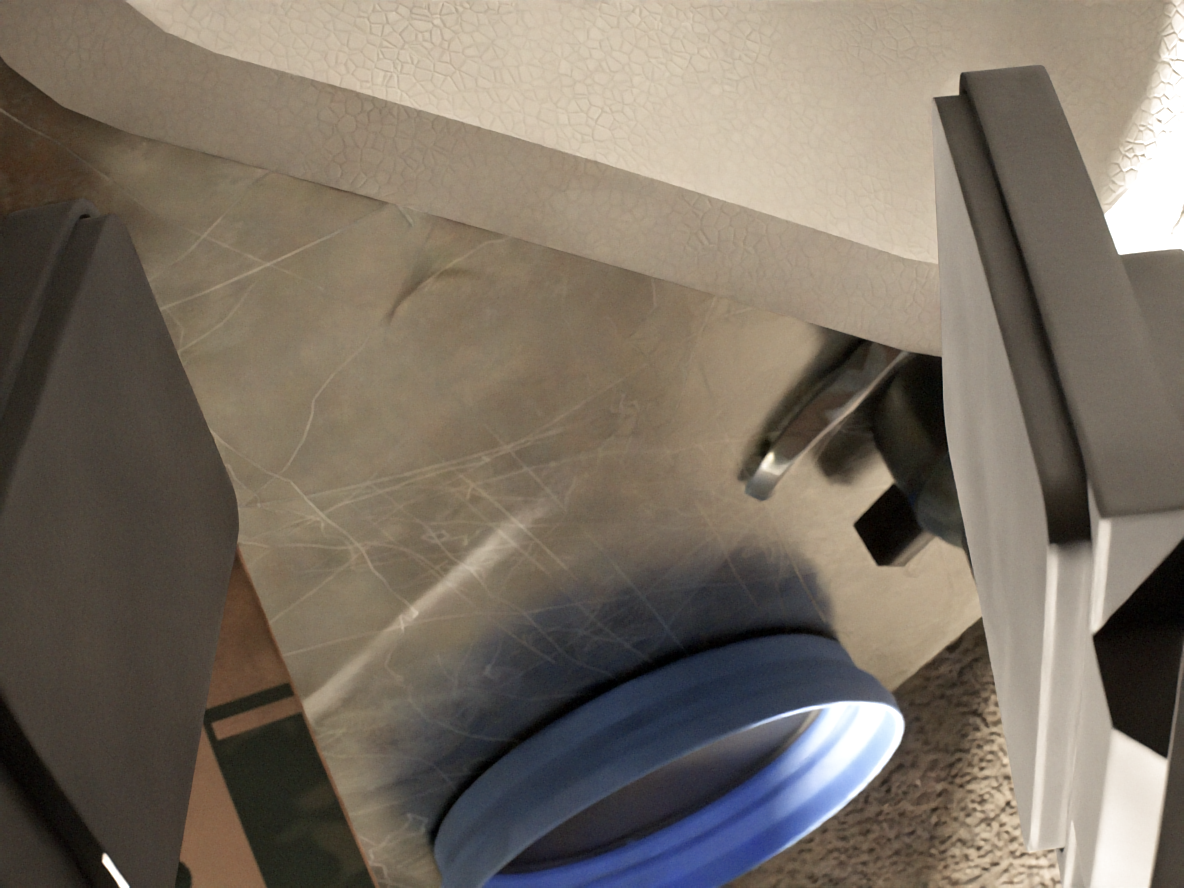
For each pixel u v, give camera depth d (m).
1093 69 0.195
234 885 0.256
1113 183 0.193
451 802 0.564
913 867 0.786
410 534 0.410
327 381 0.346
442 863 0.576
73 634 0.093
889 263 0.198
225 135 0.179
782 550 0.515
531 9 0.191
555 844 0.635
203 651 0.114
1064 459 0.076
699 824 0.675
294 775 0.268
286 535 0.385
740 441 0.446
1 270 0.100
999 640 0.099
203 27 0.173
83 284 0.100
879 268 0.199
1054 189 0.089
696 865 0.679
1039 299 0.083
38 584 0.089
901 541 0.489
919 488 0.453
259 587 0.398
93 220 0.105
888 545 0.492
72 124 0.259
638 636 0.519
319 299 0.323
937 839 0.779
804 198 0.196
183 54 0.172
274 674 0.278
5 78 0.245
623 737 0.525
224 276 0.305
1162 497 0.072
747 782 0.671
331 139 0.180
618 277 0.362
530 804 0.529
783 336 0.412
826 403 0.439
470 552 0.430
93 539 0.098
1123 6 0.190
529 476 0.413
